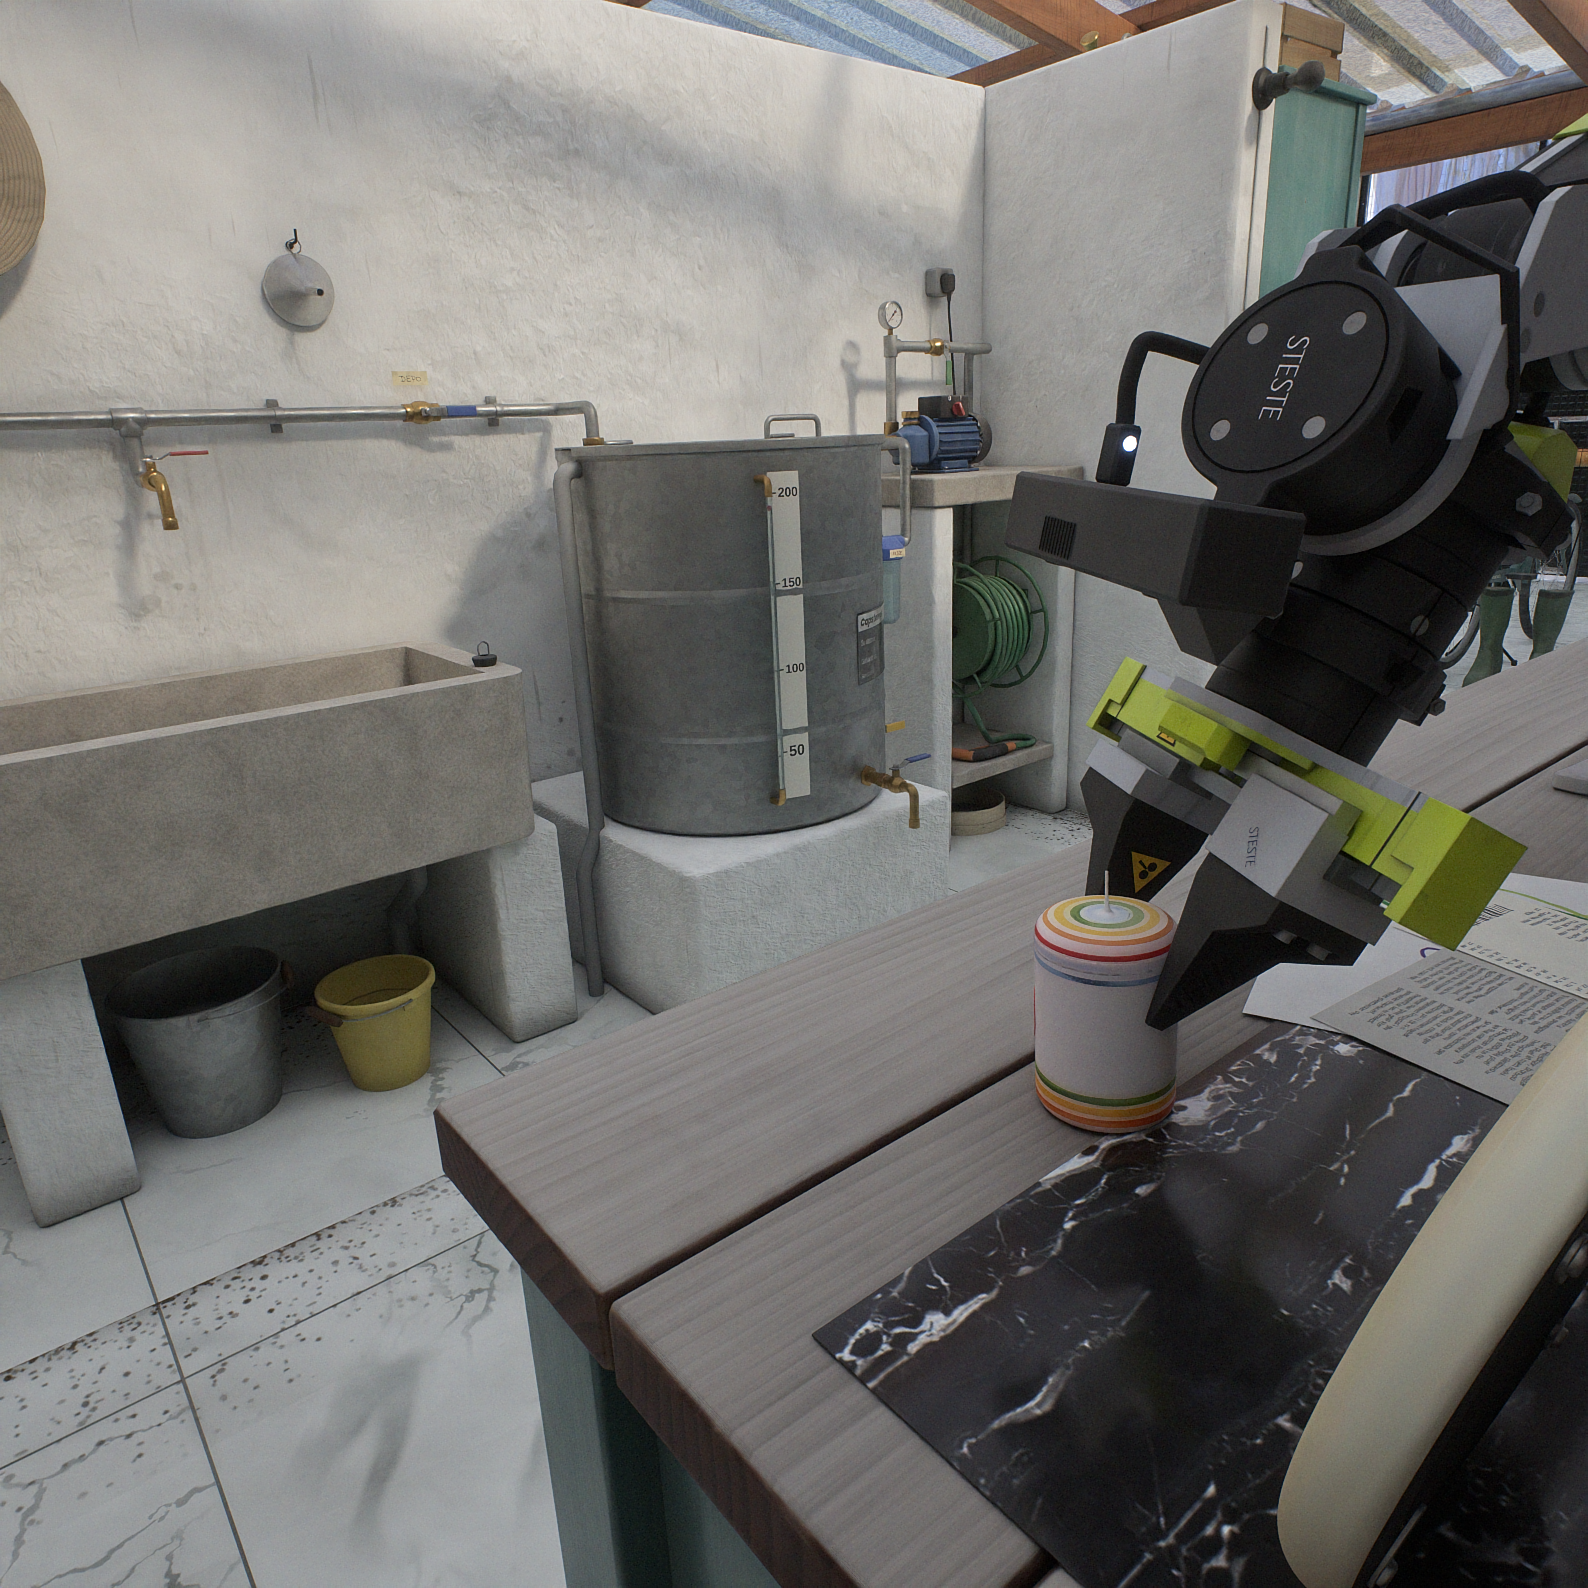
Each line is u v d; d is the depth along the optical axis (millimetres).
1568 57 2951
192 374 1922
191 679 1955
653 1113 397
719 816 2084
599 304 2367
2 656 1840
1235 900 324
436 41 2052
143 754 1543
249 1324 1449
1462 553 321
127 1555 1150
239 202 1911
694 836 2117
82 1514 1197
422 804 1822
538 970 2086
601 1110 400
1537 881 556
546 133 2217
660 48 2327
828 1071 419
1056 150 2790
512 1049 2082
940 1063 421
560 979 2122
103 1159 1672
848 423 2866
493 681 1848
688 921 1976
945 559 2690
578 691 2091
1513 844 278
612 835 2148
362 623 2200
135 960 2071
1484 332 295
